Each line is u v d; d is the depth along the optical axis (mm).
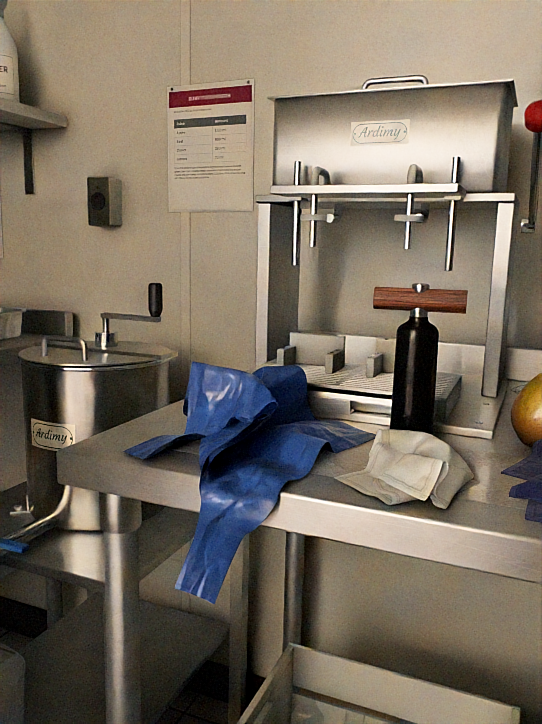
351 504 574
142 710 1169
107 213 1429
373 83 1022
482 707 1030
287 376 802
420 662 1360
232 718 1462
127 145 1440
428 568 1319
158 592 1612
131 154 1439
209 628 1423
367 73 1209
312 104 986
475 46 1129
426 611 1336
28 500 1177
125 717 770
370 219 1251
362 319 1290
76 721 1138
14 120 1427
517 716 991
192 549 610
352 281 1285
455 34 1139
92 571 988
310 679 1150
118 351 1163
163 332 1482
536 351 1119
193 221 1405
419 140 933
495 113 888
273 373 793
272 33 1268
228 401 733
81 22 1435
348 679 1119
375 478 597
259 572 1484
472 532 532
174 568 1580
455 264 1202
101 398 1076
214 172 1363
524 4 1089
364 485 613
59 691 1213
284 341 1158
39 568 1006
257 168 1326
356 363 1252
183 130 1376
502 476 650
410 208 864
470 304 1203
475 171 910
